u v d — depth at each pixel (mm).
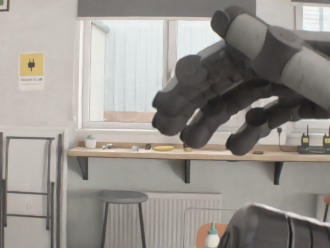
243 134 494
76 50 4151
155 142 4149
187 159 3820
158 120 452
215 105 476
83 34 4261
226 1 4033
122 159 4170
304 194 4100
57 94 4176
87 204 4205
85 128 4282
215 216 4049
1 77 4197
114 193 3827
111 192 3868
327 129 4188
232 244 285
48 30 4156
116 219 4095
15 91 4196
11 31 4174
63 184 4108
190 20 4052
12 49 4181
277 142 4044
